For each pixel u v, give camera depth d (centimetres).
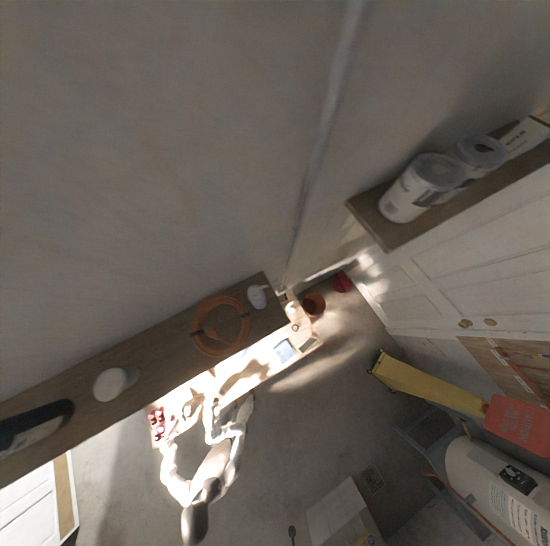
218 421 138.5
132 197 18.6
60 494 157.3
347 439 179.1
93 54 10.3
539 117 39.4
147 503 164.0
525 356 94.4
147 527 158.4
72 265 22.3
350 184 40.0
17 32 8.8
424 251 129.8
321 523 145.9
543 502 92.5
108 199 17.6
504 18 22.0
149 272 31.5
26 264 19.2
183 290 45.4
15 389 47.4
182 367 52.7
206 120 15.9
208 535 156.2
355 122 24.8
